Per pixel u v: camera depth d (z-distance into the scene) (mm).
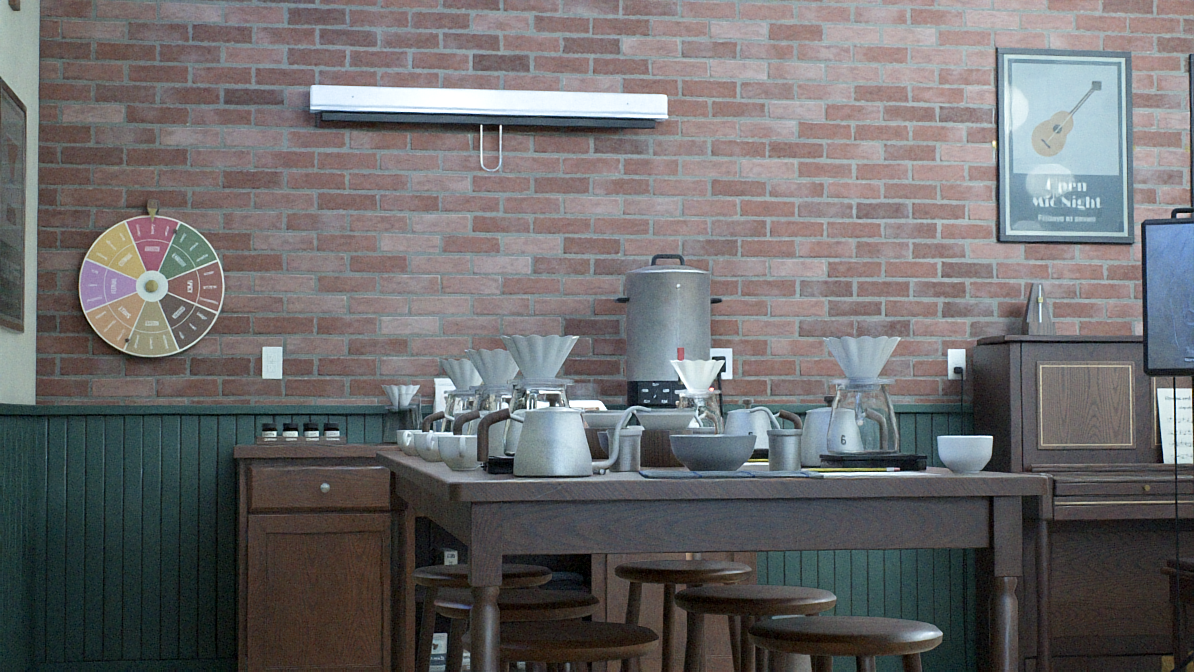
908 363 6972
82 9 6521
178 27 6572
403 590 5005
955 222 7031
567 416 2889
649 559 6258
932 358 6992
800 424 4073
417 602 6579
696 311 6441
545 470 2861
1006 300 7052
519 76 6770
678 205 6852
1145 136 7175
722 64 6902
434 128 6711
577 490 2752
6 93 5660
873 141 6991
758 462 3737
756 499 2849
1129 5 7187
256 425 6543
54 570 6406
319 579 6071
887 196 6989
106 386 6476
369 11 6689
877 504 2881
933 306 7000
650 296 6425
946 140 7038
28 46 6227
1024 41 7108
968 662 6937
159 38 6559
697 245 6854
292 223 6609
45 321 6451
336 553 6084
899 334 6973
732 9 6920
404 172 6688
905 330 6977
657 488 2772
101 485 6445
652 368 6411
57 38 6503
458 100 6602
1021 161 7067
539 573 4338
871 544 2877
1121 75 7152
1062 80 7110
